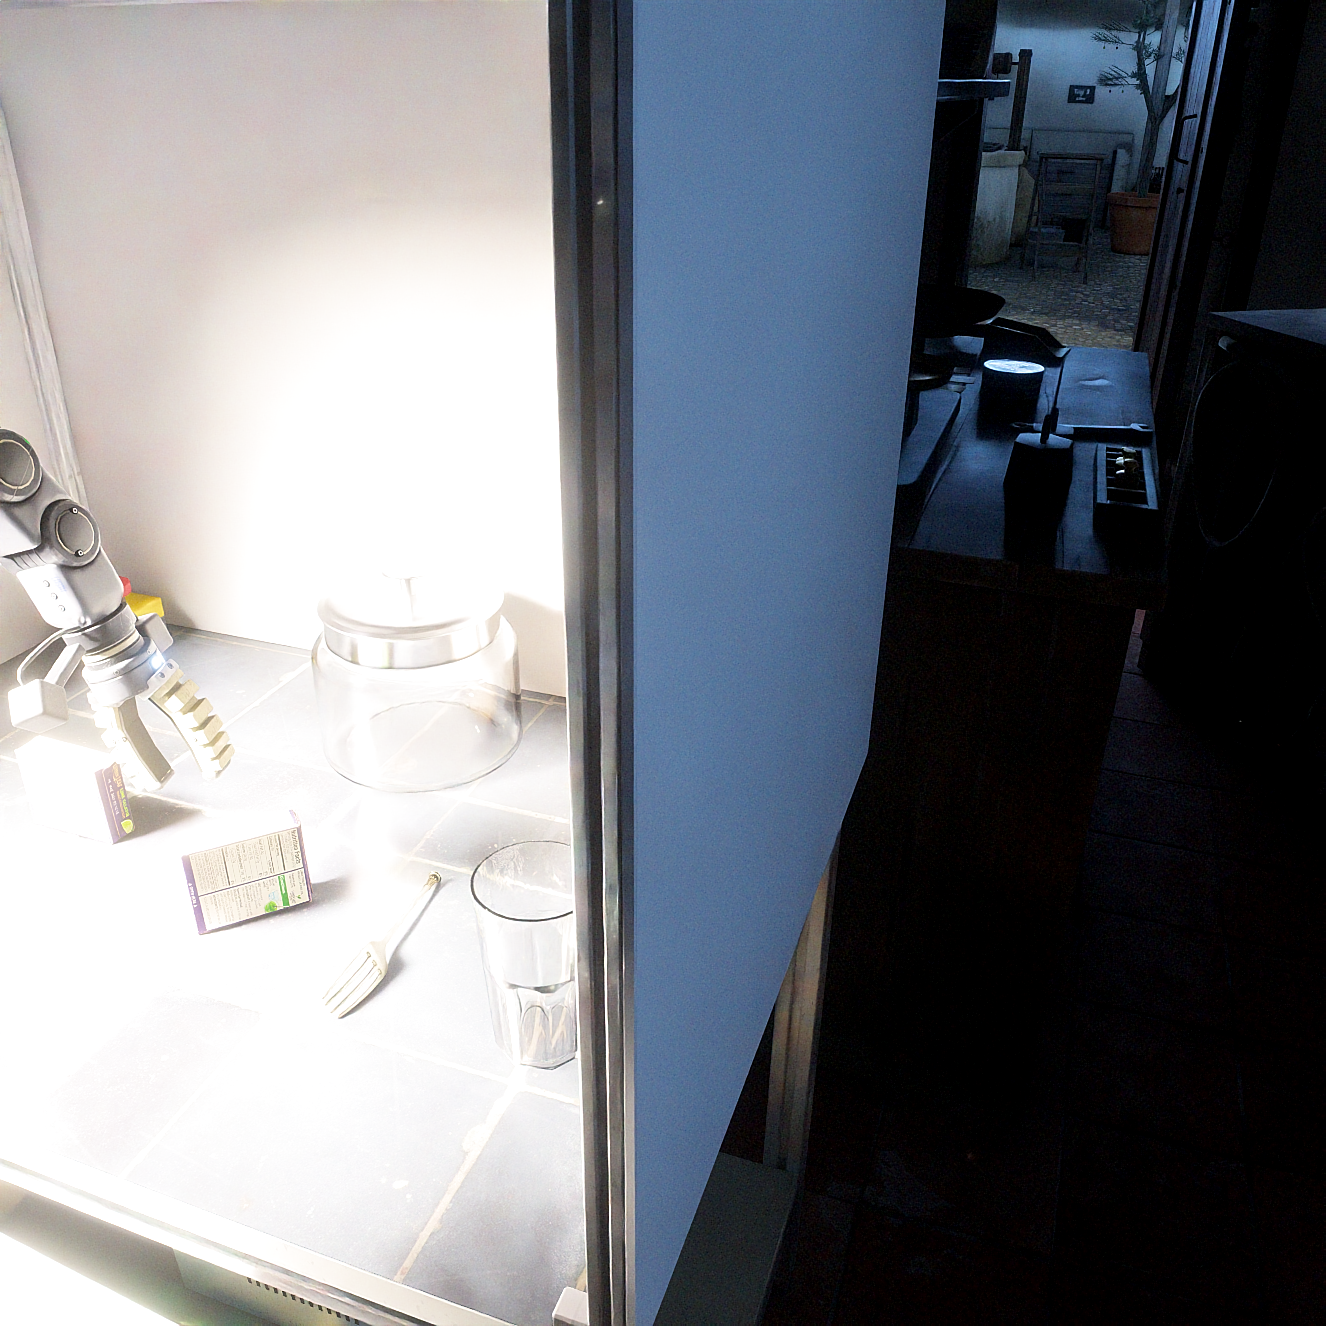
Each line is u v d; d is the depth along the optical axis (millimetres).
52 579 719
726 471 446
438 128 953
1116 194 9842
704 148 359
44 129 1079
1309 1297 1392
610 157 310
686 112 339
